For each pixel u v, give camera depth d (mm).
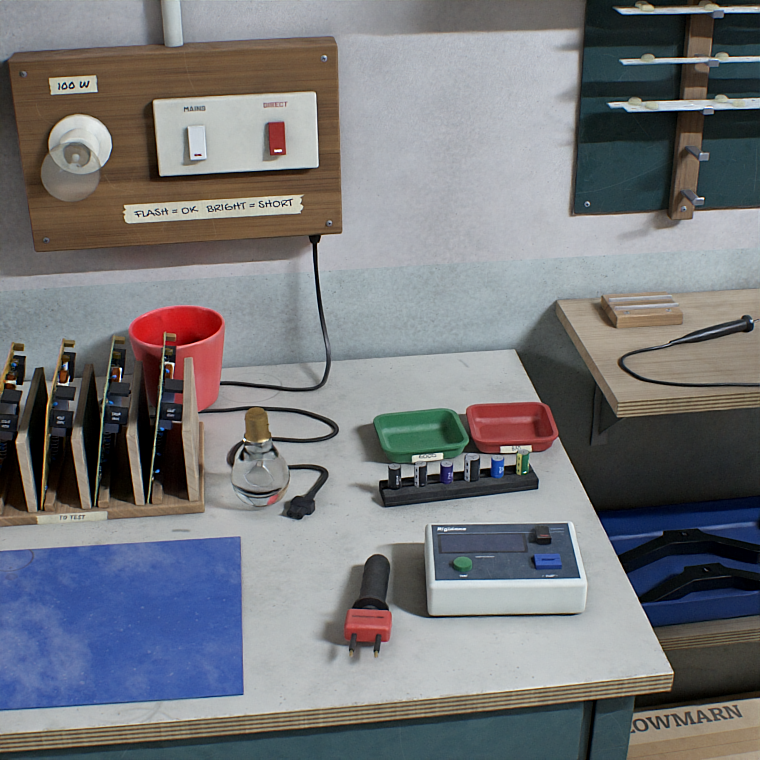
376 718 965
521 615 1051
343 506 1203
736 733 1758
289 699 961
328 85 1282
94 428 1250
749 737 1750
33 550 1137
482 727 1001
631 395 1274
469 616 1051
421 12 1302
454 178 1399
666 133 1397
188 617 1050
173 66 1252
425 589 1085
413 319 1481
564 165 1408
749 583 1528
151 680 978
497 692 968
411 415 1324
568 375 1546
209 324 1386
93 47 1276
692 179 1416
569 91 1365
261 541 1152
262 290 1438
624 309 1423
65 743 939
